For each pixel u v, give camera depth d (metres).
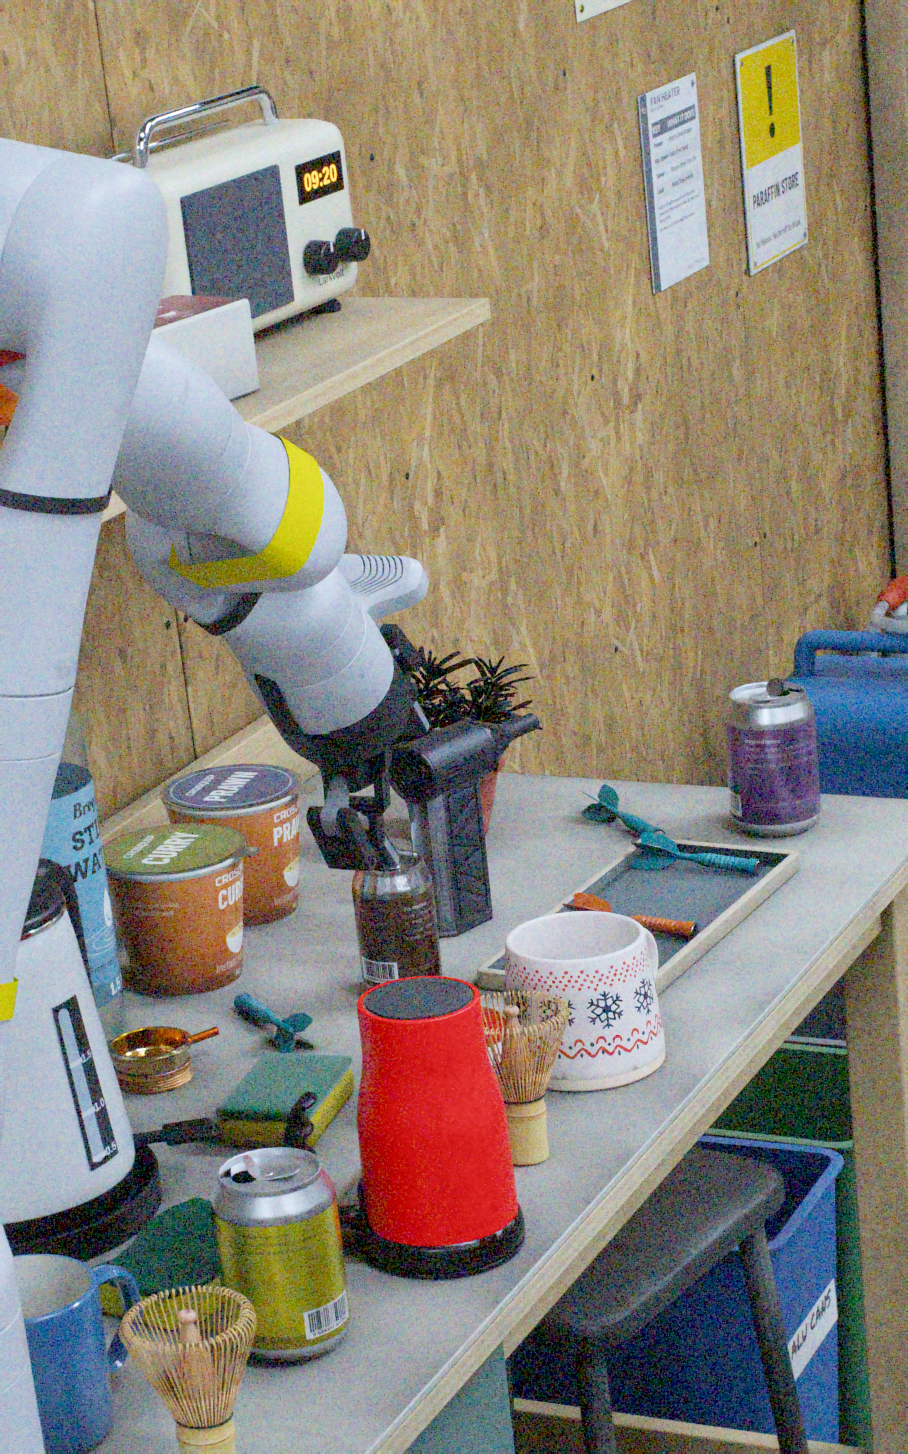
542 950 2.280
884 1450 2.853
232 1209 1.884
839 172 3.962
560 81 3.250
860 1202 2.774
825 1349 3.094
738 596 3.763
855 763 3.535
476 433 3.137
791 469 3.887
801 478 3.918
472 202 3.097
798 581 3.933
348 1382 1.892
